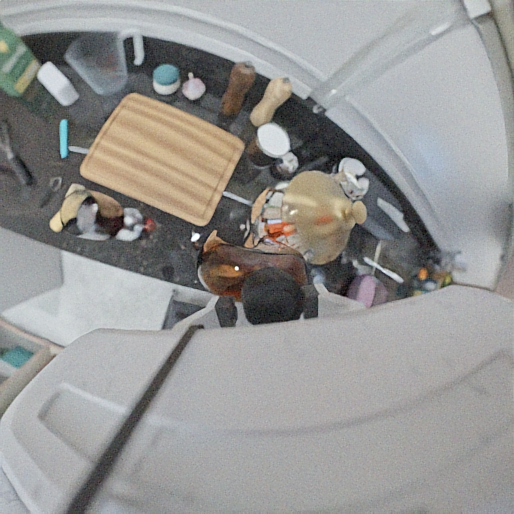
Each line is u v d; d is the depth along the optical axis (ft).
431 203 1.624
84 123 0.839
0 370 1.459
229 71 1.008
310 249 0.781
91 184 0.967
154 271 1.223
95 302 3.419
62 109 0.721
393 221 1.692
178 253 1.267
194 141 1.127
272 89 0.888
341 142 1.491
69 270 3.107
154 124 1.004
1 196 0.627
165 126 1.035
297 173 1.503
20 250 1.712
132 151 0.991
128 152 0.982
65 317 3.141
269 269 0.300
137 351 0.176
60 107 0.707
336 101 1.143
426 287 2.813
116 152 0.950
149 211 1.154
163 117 1.015
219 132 1.174
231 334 0.190
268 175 1.415
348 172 1.068
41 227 0.849
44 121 0.676
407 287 2.553
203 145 1.154
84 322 3.341
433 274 3.196
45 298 2.888
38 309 2.809
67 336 3.179
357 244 1.887
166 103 1.042
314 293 0.301
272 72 0.970
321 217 0.688
